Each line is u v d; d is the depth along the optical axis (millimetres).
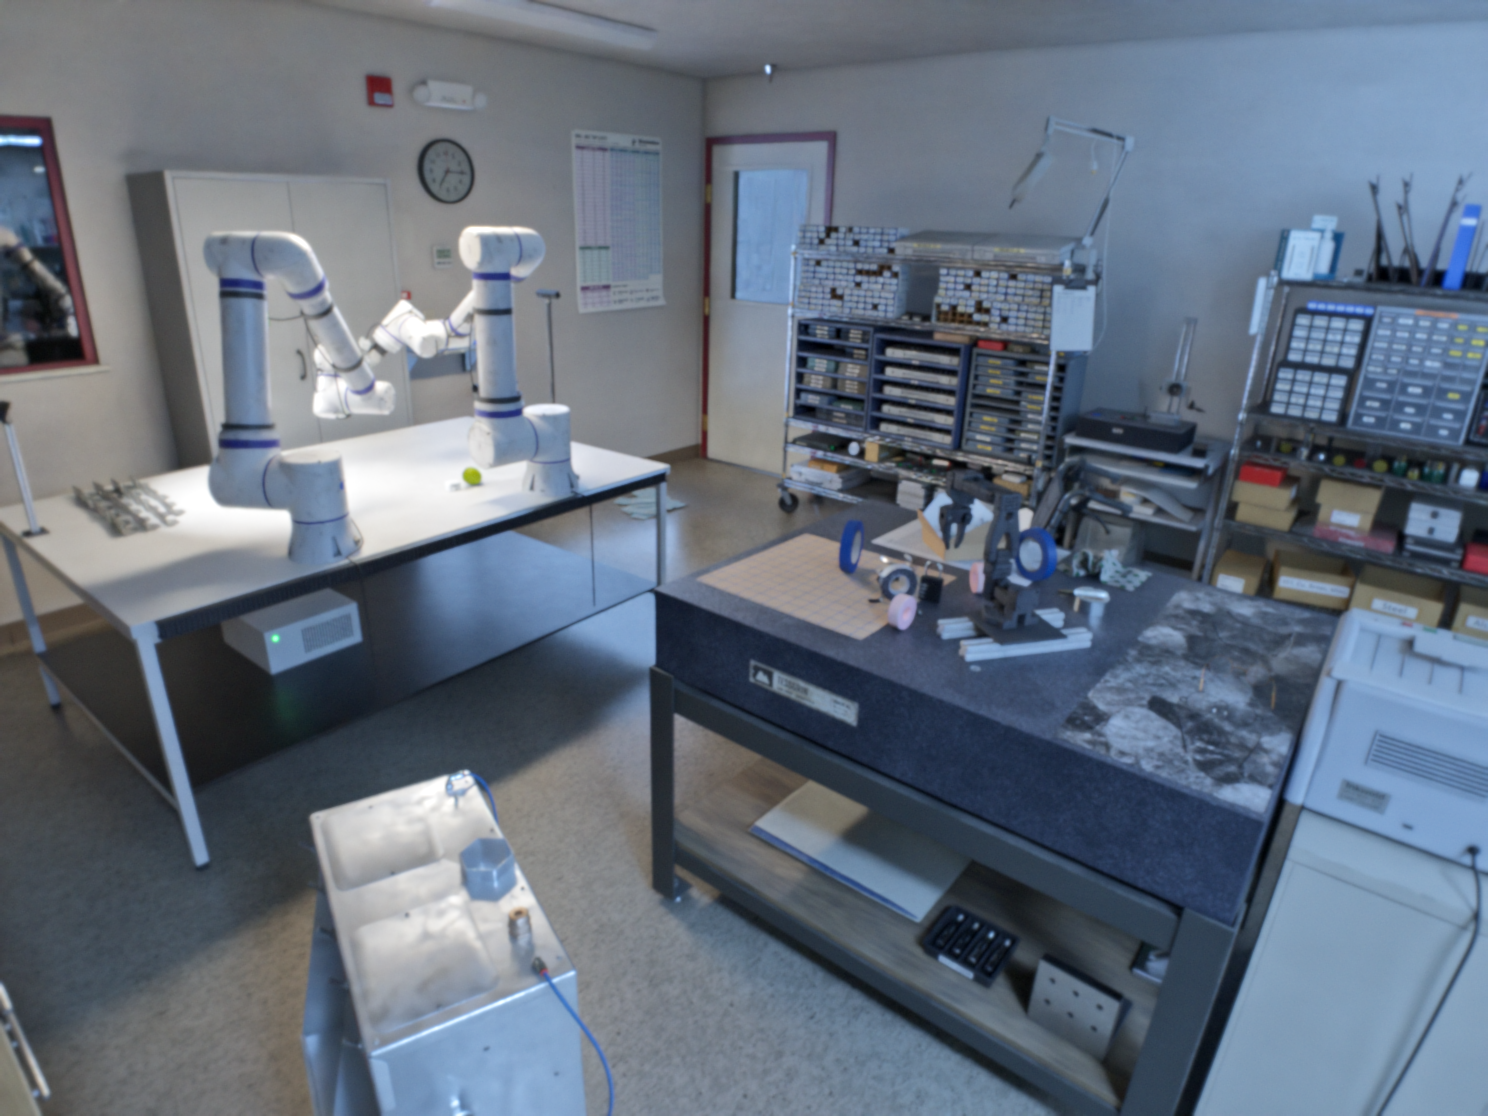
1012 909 1915
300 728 2495
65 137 3082
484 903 1077
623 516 5068
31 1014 1795
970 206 4604
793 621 1772
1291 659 1662
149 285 3374
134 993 1867
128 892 2154
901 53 4484
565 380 5244
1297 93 3551
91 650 2886
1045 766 1399
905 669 1593
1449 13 3048
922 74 4574
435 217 4325
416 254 4299
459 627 3146
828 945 1847
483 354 2689
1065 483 4476
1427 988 1256
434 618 3209
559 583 3549
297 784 2610
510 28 4116
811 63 4864
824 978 1993
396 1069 894
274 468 2291
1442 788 1263
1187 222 3961
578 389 5341
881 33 4031
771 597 1880
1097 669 1609
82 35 3035
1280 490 3502
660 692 1977
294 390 3562
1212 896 1271
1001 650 1645
